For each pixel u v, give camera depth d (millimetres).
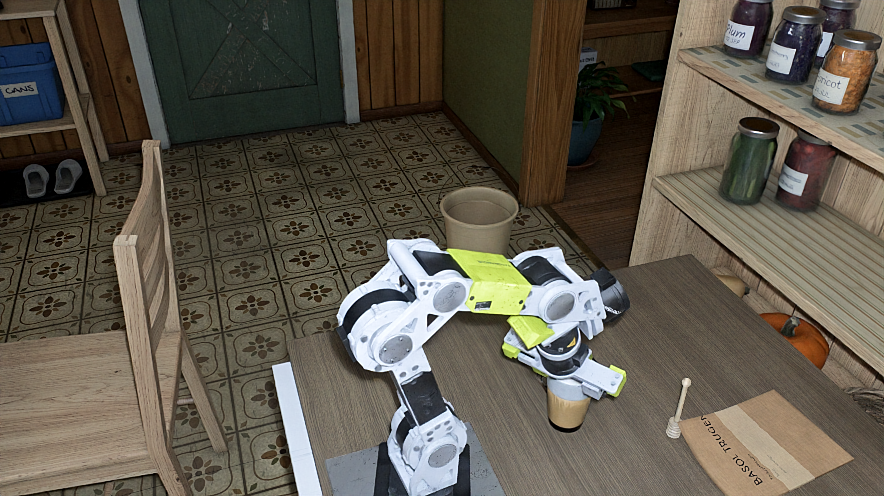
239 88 3523
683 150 1614
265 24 3400
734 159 1492
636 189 3231
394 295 718
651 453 1012
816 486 967
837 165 1491
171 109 3452
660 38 4191
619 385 892
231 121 3586
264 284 2621
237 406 2123
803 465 991
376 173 3338
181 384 2197
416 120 3839
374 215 3028
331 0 3430
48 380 1580
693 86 1523
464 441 856
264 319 2457
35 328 2408
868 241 1411
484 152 3435
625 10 3642
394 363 714
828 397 1104
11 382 1574
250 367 2261
